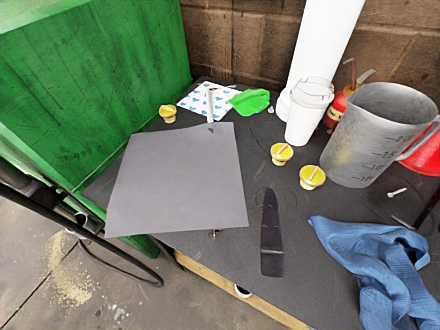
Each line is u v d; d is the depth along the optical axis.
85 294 1.122
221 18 0.701
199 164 0.527
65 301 1.108
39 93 0.391
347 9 0.389
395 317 0.290
